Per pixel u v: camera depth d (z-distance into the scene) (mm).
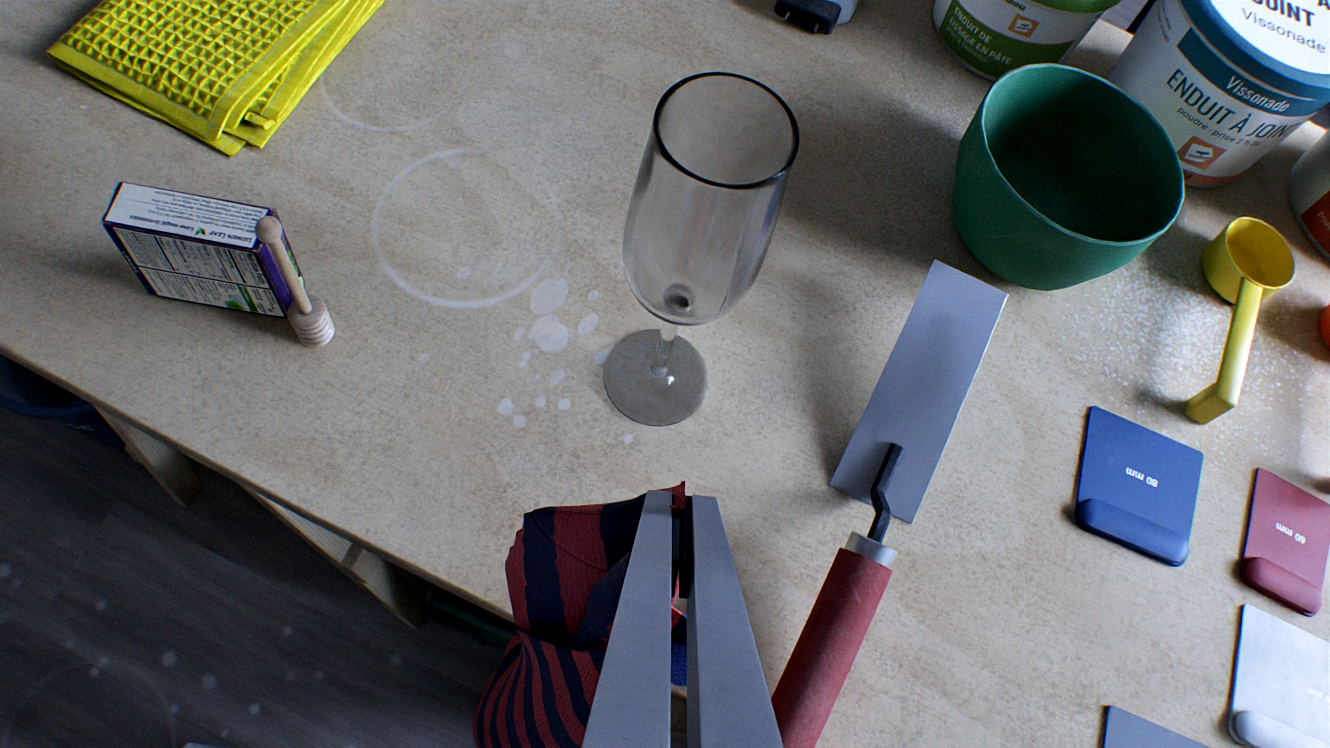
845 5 636
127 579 1150
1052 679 475
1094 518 510
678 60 620
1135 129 553
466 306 522
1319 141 631
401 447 482
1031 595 494
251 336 496
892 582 487
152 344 486
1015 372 552
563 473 489
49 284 492
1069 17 584
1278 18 543
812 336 544
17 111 537
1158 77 590
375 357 501
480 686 1161
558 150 576
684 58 622
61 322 484
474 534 468
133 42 547
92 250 505
